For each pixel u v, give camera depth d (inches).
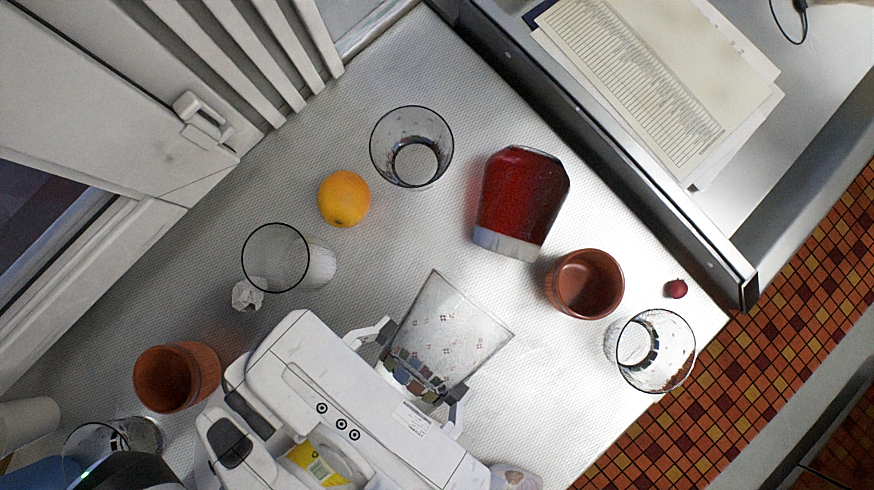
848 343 54.94
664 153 27.42
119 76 15.30
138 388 21.81
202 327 25.59
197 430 12.55
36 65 11.94
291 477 12.28
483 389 25.19
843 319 55.19
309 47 24.27
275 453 24.36
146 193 20.65
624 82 28.00
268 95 24.90
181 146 20.05
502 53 26.35
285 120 26.88
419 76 27.49
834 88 28.74
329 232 26.30
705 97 27.91
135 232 22.21
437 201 26.53
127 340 25.47
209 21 17.74
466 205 26.50
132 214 21.29
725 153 27.50
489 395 25.15
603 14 28.60
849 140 26.41
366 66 27.58
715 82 28.04
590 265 25.56
